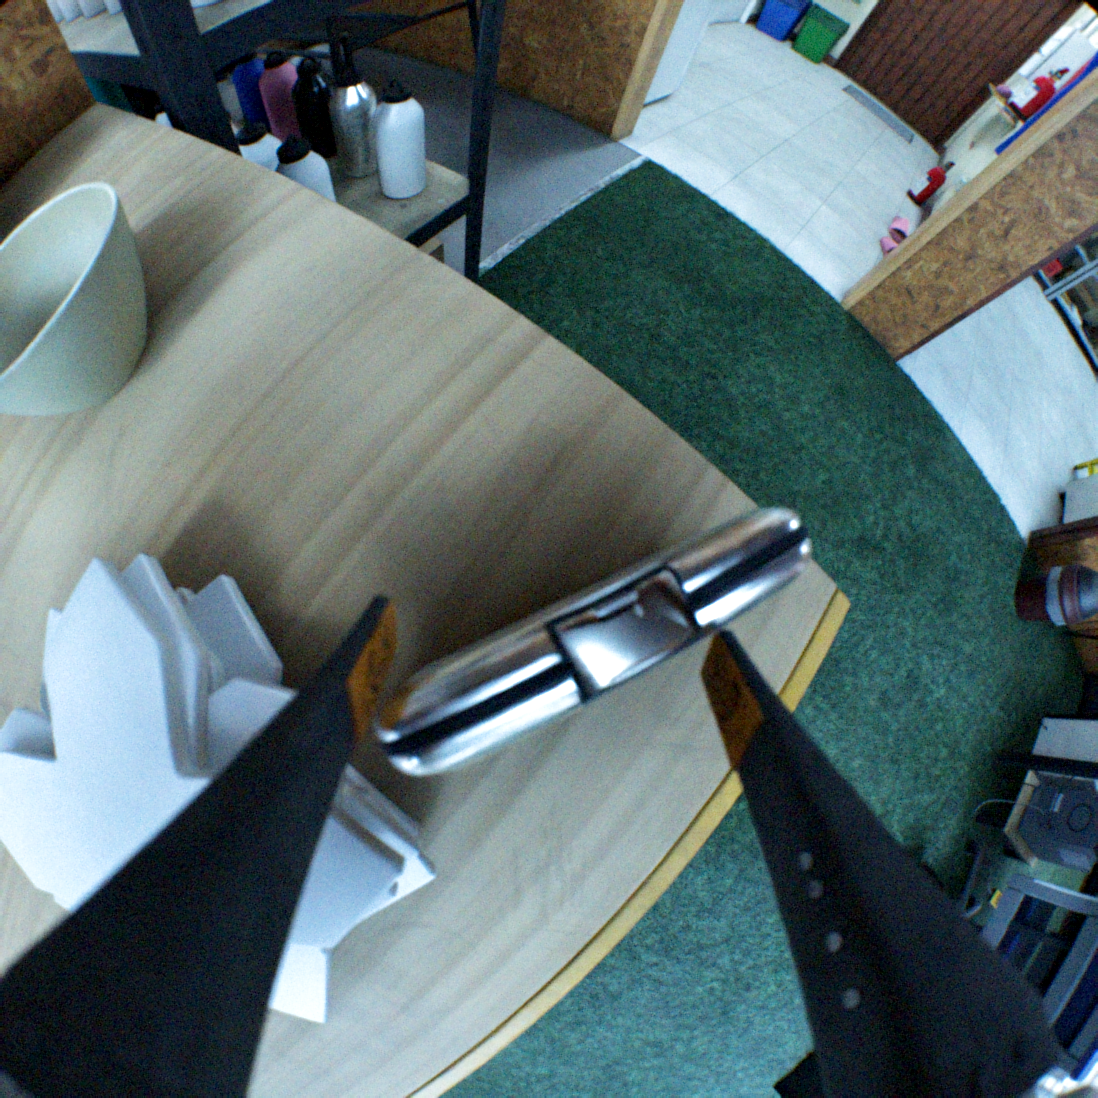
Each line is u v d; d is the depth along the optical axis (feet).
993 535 4.498
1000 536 4.523
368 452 0.545
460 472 0.558
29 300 0.363
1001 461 4.767
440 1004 0.457
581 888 0.511
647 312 4.023
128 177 0.535
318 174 1.385
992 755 4.117
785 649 0.592
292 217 0.572
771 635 0.592
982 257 2.715
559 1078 2.899
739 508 0.608
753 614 0.591
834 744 3.749
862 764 3.758
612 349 3.905
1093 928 1.351
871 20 4.612
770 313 4.263
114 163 0.532
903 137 6.276
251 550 0.508
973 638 4.204
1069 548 3.995
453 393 0.570
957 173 4.683
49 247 0.340
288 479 0.526
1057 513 5.008
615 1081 2.954
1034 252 2.205
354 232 0.583
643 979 3.187
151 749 0.305
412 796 0.500
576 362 0.601
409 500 0.545
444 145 4.039
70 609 0.305
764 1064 3.141
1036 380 5.461
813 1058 3.094
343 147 1.716
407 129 1.524
